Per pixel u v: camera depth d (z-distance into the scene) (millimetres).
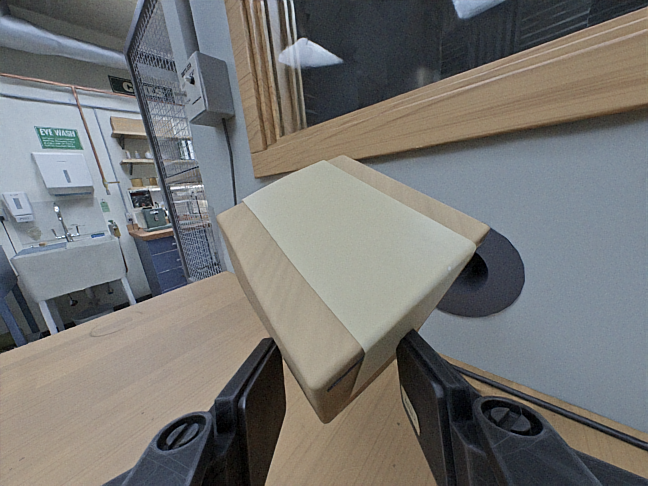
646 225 161
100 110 2125
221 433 54
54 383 307
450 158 230
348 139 286
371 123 261
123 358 342
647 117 150
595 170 170
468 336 263
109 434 230
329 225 75
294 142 350
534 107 173
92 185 2039
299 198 88
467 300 250
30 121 1830
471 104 197
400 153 261
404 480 171
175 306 490
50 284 1606
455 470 51
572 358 206
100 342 389
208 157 585
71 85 1942
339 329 50
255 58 376
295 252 67
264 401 68
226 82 437
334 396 62
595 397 203
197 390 271
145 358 336
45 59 1861
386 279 58
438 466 55
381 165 280
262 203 88
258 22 368
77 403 271
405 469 177
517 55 189
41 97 1862
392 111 243
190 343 359
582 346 200
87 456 212
